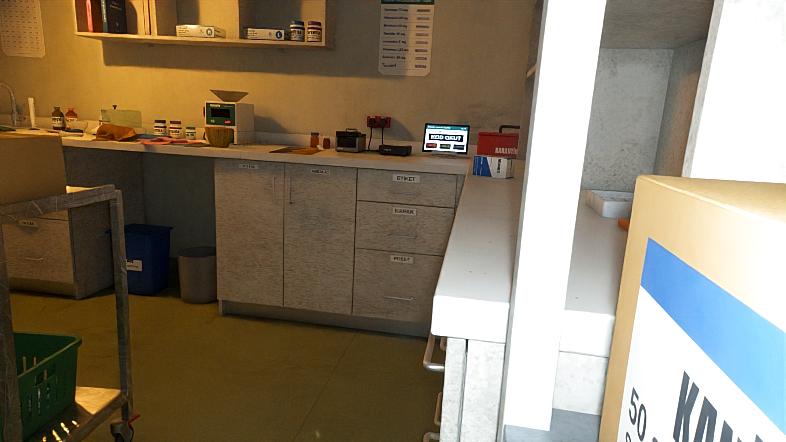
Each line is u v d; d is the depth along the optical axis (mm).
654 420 248
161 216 3281
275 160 2402
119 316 1525
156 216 3287
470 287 474
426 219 2349
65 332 2413
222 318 2643
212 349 2303
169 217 3272
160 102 3127
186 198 3224
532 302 359
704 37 999
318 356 2283
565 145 335
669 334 238
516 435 368
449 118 2838
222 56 3000
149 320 2580
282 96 2983
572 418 394
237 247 2550
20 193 1166
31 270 2791
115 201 1452
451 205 2315
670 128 1135
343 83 2905
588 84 325
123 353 1549
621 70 1188
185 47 3029
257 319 2651
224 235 2549
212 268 2812
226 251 2565
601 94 1205
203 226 3242
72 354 1482
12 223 2752
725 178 391
